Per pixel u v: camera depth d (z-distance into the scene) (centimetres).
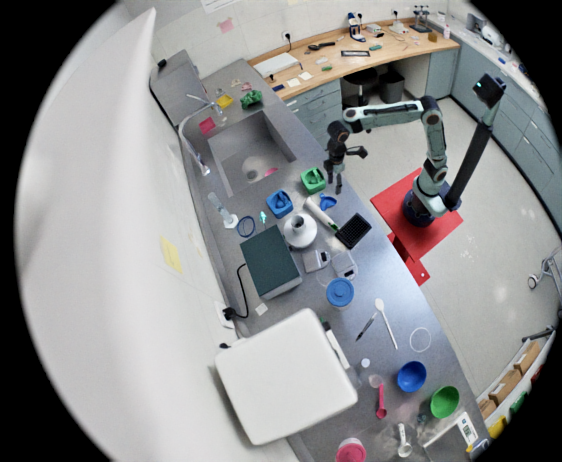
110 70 12.6
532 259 148.1
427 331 77.7
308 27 175.0
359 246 95.9
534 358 99.8
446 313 155.5
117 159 6.4
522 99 130.9
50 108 21.2
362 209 101.9
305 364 43.6
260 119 145.1
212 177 124.5
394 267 89.9
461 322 149.6
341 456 58.3
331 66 164.8
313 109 178.9
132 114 8.8
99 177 6.1
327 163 71.8
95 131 7.9
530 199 169.0
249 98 140.8
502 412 78.0
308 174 110.2
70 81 24.1
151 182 68.6
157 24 117.6
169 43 135.8
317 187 105.8
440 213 84.8
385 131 231.1
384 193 112.6
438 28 178.5
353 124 61.3
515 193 176.1
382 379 74.6
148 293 5.4
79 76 20.7
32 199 5.8
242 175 147.3
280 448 55.6
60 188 7.0
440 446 54.5
